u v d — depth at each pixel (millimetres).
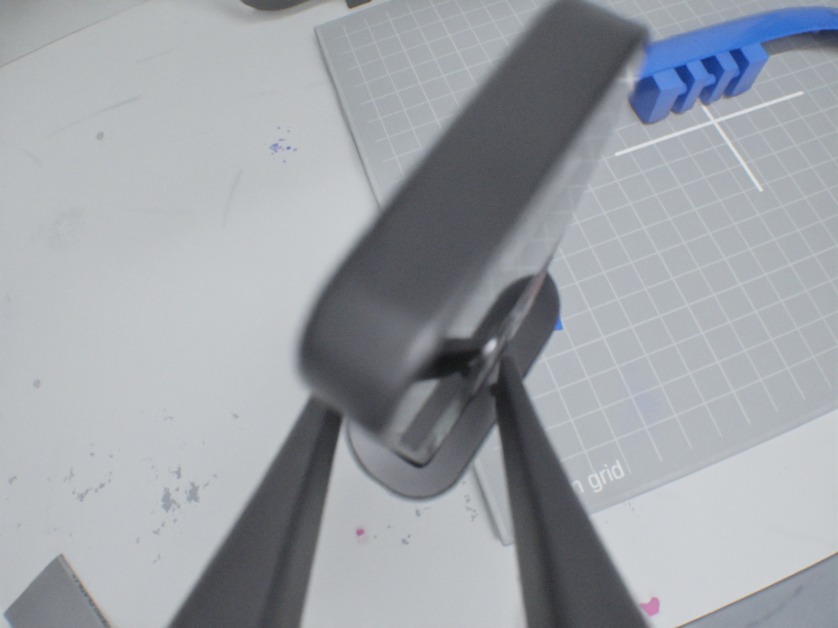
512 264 57
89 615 305
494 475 298
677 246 333
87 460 346
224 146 426
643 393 305
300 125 424
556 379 313
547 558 76
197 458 339
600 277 332
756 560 282
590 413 304
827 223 327
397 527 312
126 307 384
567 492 87
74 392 365
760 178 344
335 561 309
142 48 482
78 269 401
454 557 303
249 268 384
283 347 360
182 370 362
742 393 298
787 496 292
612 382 309
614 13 53
